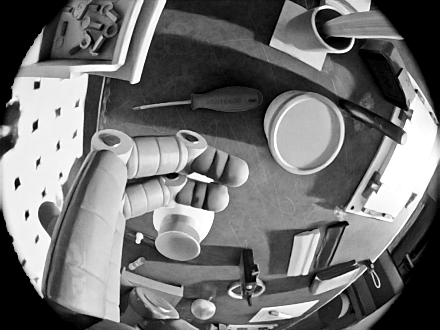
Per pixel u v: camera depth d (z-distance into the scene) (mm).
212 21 186
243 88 206
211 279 397
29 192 123
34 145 123
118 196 55
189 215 207
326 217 319
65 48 93
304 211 309
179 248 193
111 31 94
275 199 296
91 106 296
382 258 654
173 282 407
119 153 63
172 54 203
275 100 221
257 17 183
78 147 219
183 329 50
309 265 366
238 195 291
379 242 384
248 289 285
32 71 63
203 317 395
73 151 208
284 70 212
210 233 326
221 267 374
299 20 148
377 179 263
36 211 136
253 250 349
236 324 575
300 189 289
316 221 322
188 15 181
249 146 257
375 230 355
